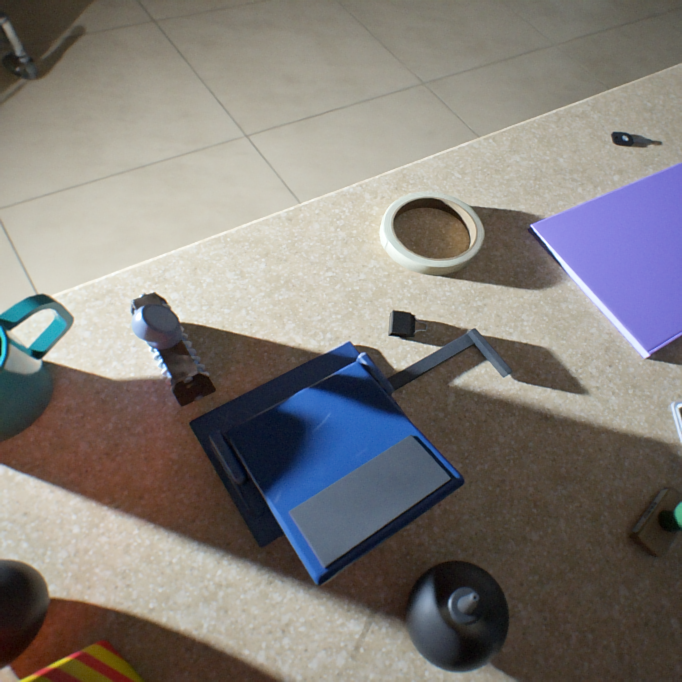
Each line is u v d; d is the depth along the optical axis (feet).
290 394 1.375
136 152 4.777
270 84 5.560
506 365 1.500
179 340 1.213
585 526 1.341
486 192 1.910
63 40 5.388
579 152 2.115
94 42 5.449
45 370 1.260
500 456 1.400
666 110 2.371
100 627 1.072
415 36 6.459
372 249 1.689
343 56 6.016
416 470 1.097
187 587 1.133
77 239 4.210
